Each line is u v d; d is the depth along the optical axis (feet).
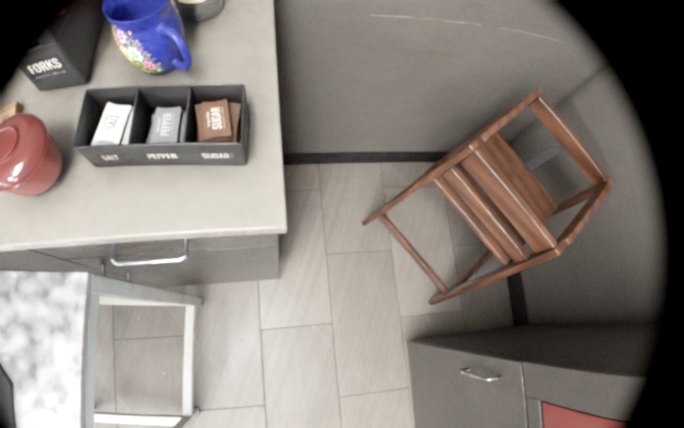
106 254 1.897
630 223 2.716
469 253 4.760
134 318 4.055
